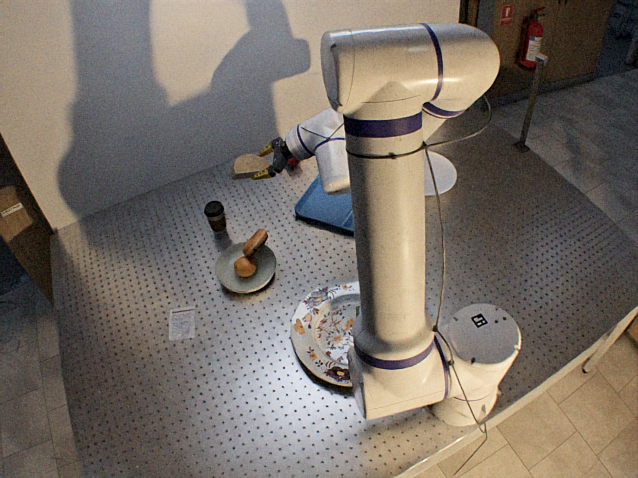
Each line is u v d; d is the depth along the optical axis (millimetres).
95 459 992
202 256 1436
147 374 1162
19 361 1979
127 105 1396
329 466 986
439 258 1380
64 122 1312
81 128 1361
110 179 1553
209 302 1316
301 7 1439
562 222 1455
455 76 582
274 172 1271
